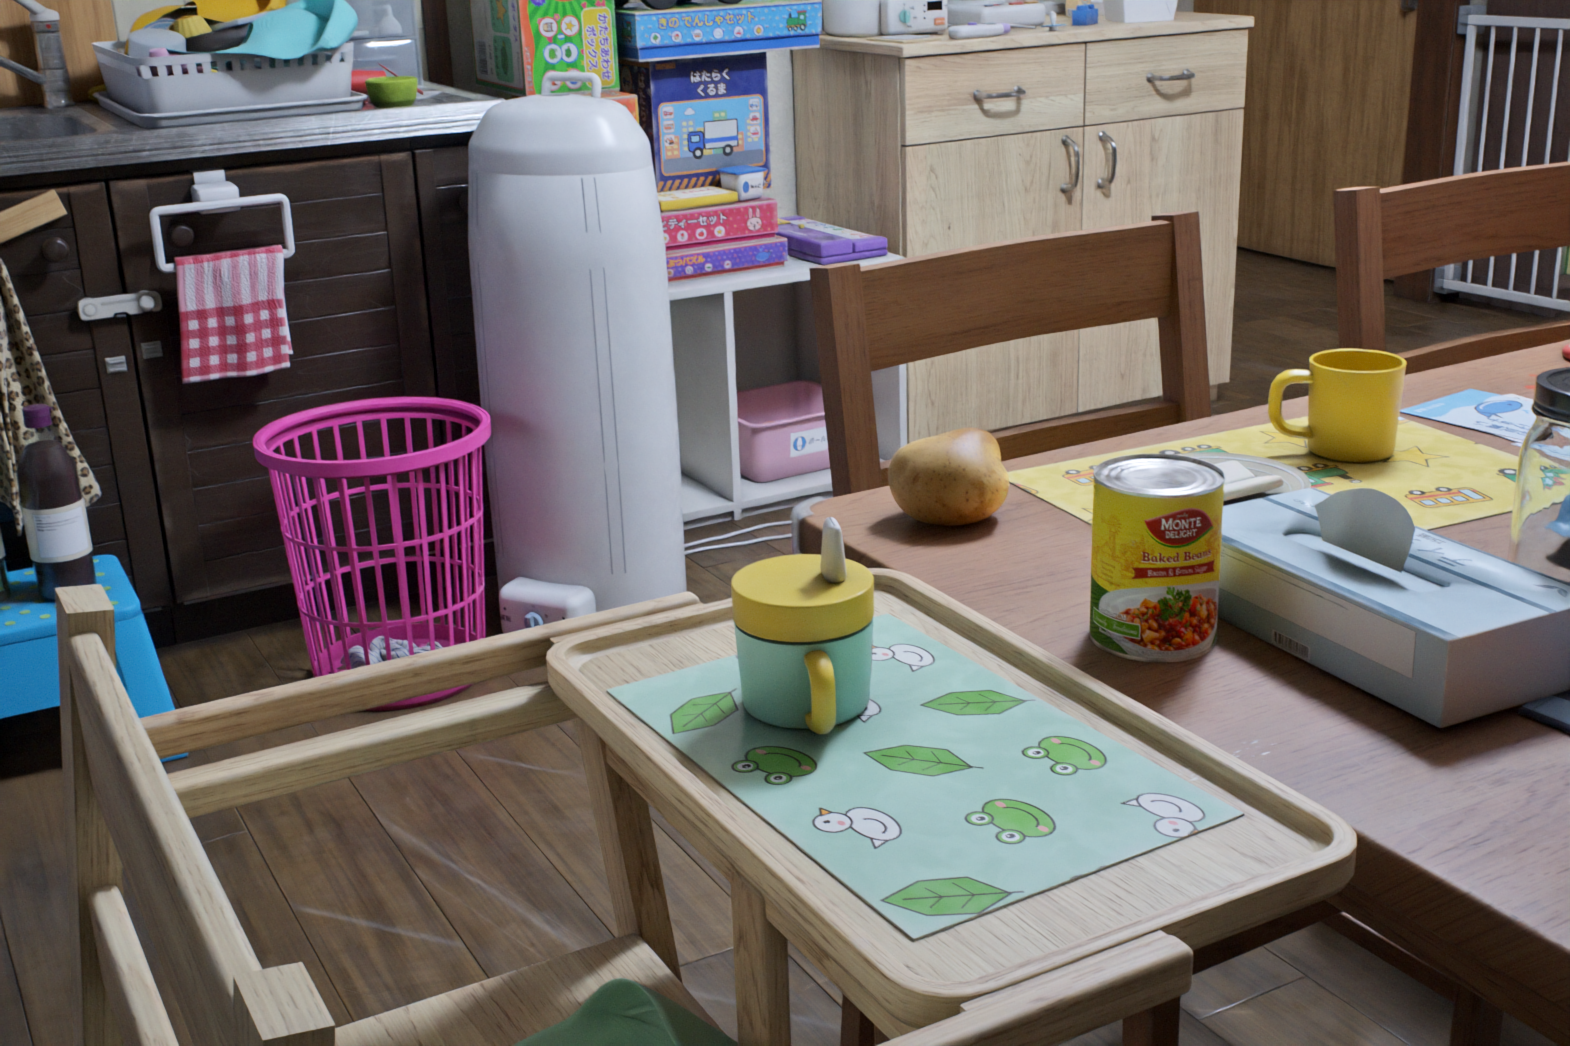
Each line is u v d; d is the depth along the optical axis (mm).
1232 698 969
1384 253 1818
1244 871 792
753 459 3426
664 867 2172
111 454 2692
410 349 2871
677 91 3229
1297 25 5206
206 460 2765
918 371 3541
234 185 2625
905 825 837
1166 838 818
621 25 3157
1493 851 811
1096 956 719
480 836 2258
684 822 953
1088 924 756
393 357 2865
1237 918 758
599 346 2660
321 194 2736
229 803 945
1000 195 3518
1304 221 5331
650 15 3114
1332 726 934
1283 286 5085
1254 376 4190
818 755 907
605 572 2780
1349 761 897
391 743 982
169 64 2603
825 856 813
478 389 2952
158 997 824
